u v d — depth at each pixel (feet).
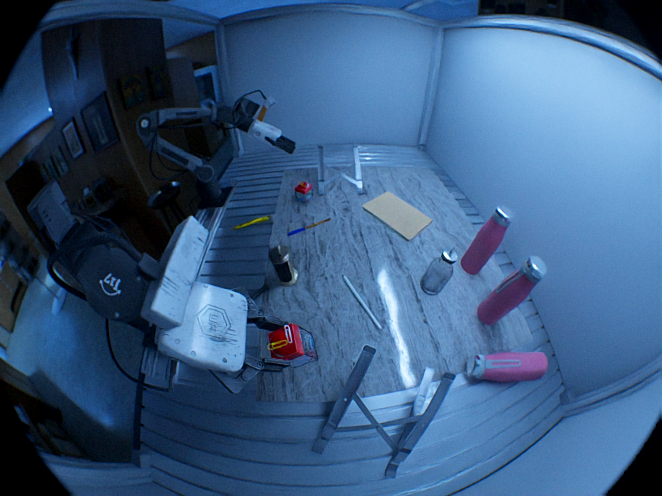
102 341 2.941
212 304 0.677
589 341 0.709
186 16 0.985
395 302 1.600
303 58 2.520
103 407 1.712
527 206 1.582
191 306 0.607
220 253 1.910
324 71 2.724
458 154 2.707
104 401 1.845
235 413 1.000
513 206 1.791
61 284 0.217
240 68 2.458
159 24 2.260
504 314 1.227
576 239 0.994
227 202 2.427
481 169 2.259
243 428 0.910
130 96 2.471
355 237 2.080
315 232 2.119
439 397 0.851
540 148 1.268
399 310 1.551
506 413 0.865
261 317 0.856
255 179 2.876
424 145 3.644
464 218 2.335
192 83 9.073
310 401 1.088
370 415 0.906
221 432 0.879
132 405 2.174
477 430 0.839
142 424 0.706
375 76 2.830
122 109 2.398
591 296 0.790
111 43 1.156
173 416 0.839
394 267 1.836
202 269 1.758
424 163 3.321
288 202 2.457
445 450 0.788
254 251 1.940
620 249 0.525
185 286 0.394
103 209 2.854
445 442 0.831
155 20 2.019
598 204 0.730
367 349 1.011
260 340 1.362
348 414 1.063
